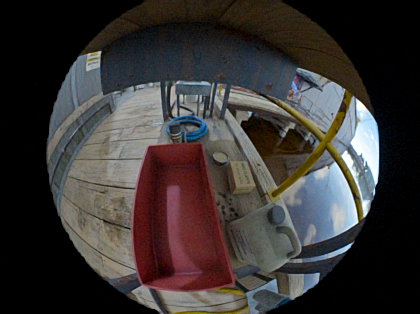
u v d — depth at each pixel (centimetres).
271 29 6.1
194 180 48.7
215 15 5.7
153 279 9.5
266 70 18.4
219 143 72.9
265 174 71.3
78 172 43.6
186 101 203.9
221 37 12.0
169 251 24.0
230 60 16.5
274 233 16.1
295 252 9.3
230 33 11.1
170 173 49.1
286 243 13.6
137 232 18.4
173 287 8.0
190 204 39.9
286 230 13.9
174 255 23.3
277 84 21.3
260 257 13.3
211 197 29.3
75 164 45.9
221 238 20.6
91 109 80.5
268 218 17.9
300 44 5.8
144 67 13.6
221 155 60.4
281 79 20.0
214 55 15.3
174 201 39.5
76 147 54.4
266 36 9.6
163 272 16.2
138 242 16.4
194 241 29.0
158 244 24.9
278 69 17.8
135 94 256.9
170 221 33.0
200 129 69.9
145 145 94.6
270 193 59.1
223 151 67.6
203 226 34.0
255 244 15.9
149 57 12.3
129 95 253.8
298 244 10.0
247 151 87.2
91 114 80.4
